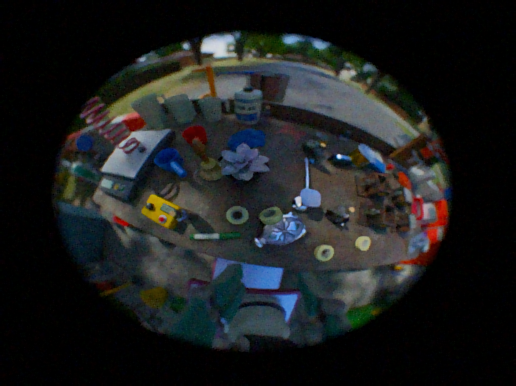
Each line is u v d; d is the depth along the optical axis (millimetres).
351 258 274
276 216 271
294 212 300
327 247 275
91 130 774
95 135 909
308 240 301
